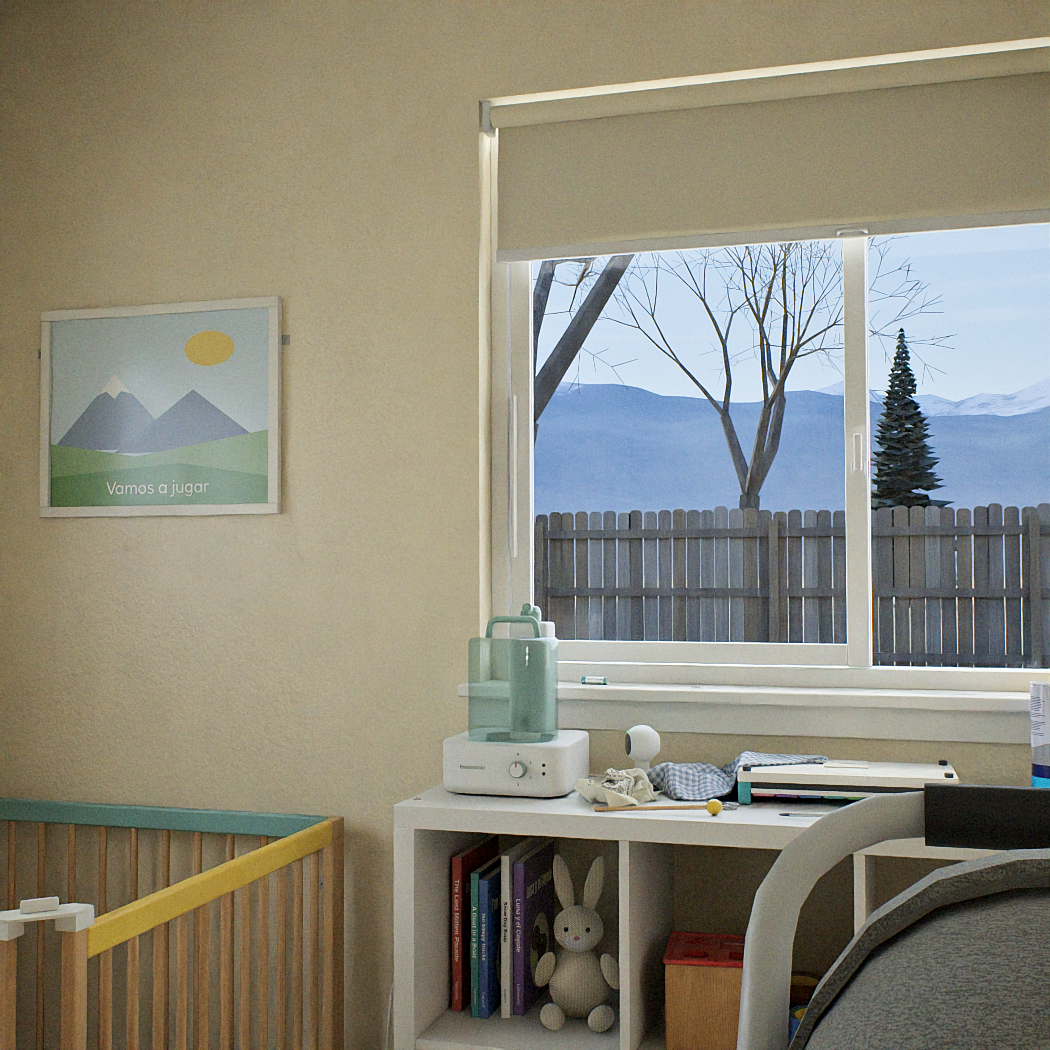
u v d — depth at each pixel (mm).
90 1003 2784
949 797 632
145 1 2820
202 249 2762
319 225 2686
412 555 2606
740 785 2152
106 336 2812
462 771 2239
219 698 2718
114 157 2830
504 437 2634
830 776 2119
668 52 2488
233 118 2750
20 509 2871
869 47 2382
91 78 2853
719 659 2504
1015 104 2337
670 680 2523
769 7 2436
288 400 2694
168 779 2747
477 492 2571
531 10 2569
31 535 2861
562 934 2209
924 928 437
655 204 2518
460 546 2578
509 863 2249
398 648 2608
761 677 2474
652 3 2500
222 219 2750
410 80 2638
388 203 2644
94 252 2837
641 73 2502
